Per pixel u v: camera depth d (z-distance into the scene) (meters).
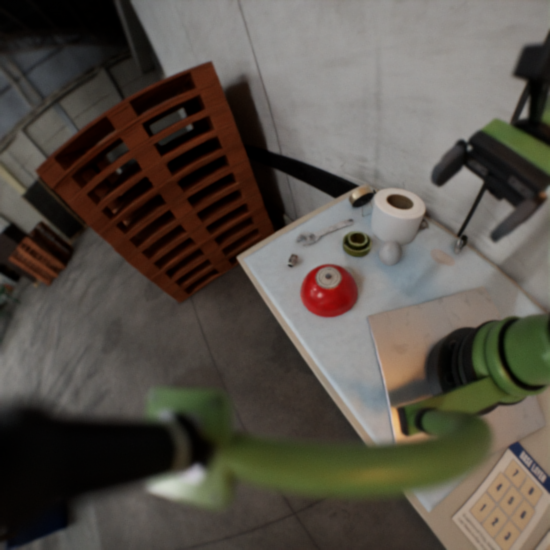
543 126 0.067
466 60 0.176
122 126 0.681
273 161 1.303
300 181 1.223
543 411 0.167
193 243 1.521
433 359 0.293
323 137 0.766
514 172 0.098
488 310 0.318
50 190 3.657
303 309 0.475
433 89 0.278
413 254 0.479
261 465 0.064
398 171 0.560
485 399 0.151
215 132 0.990
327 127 0.700
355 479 0.053
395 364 0.334
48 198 3.734
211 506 0.054
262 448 0.072
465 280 0.391
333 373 0.374
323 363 0.391
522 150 0.087
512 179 0.105
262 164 1.573
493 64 0.144
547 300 0.262
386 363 0.341
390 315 0.393
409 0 0.156
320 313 0.442
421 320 0.365
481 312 0.323
